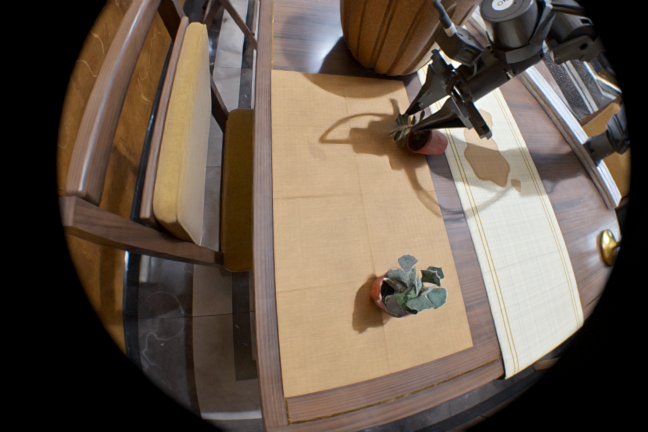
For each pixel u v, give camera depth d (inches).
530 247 16.64
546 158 21.32
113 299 25.95
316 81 17.75
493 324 13.65
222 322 33.64
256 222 12.90
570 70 101.05
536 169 20.28
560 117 23.41
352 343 11.45
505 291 14.70
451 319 13.07
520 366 12.67
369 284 12.85
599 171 21.41
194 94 13.91
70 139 20.21
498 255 15.67
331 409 10.10
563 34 9.95
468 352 12.63
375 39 15.94
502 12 9.79
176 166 11.64
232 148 25.65
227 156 25.30
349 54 20.09
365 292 12.63
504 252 15.90
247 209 23.35
